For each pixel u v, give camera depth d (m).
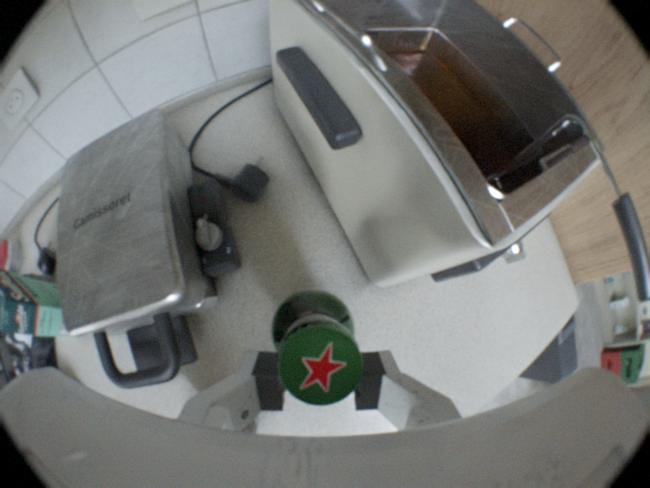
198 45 0.254
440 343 0.287
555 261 0.338
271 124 0.341
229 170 0.317
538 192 0.112
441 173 0.111
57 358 0.215
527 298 0.315
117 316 0.160
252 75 0.347
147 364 0.208
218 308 0.273
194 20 0.213
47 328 0.152
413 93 0.118
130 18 0.153
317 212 0.314
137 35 0.184
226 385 0.069
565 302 0.321
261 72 0.349
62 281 0.157
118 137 0.199
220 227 0.245
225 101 0.347
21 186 0.209
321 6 0.106
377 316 0.289
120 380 0.159
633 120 0.117
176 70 0.273
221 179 0.292
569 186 0.125
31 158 0.196
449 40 0.261
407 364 0.278
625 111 0.126
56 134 0.212
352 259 0.303
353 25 0.098
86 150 0.192
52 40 0.078
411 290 0.301
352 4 0.212
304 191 0.319
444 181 0.110
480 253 0.115
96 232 0.173
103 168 0.189
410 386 0.070
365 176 0.184
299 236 0.304
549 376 0.778
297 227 0.307
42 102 0.145
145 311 0.166
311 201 0.317
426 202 0.129
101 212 0.178
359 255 0.279
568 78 0.204
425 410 0.058
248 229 0.300
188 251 0.208
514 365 0.287
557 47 0.187
